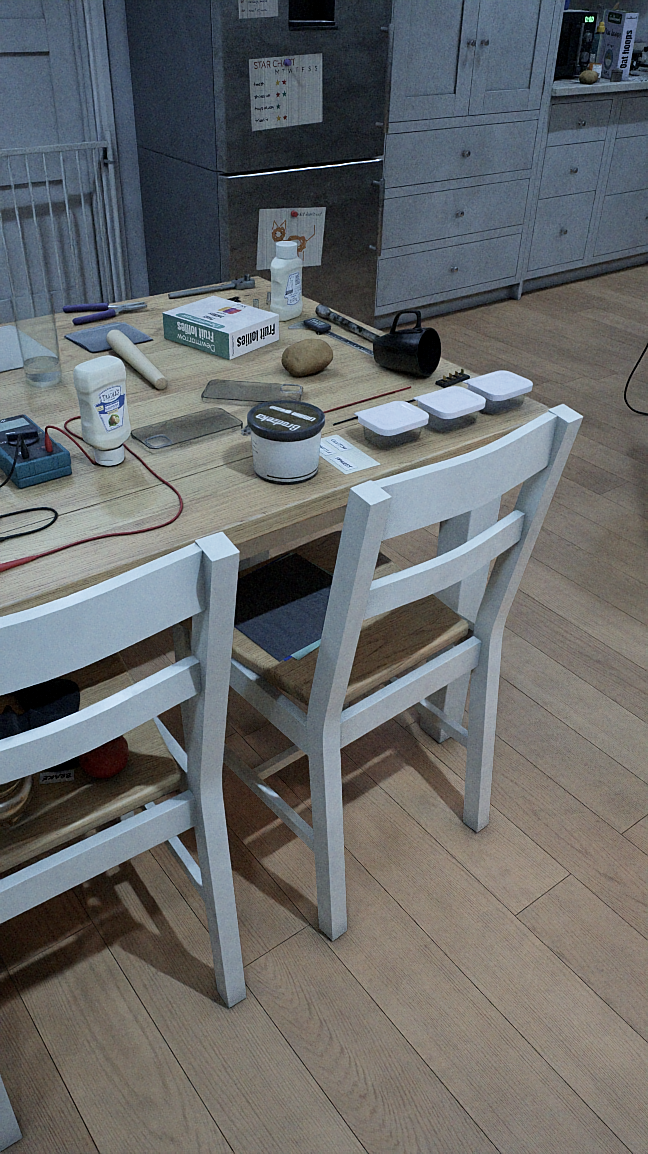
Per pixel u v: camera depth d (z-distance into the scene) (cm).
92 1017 139.1
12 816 109.4
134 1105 128.7
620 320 420.1
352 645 118.0
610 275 480.7
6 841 110.5
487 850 167.4
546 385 352.8
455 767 184.4
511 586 141.2
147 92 327.8
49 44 323.9
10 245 349.7
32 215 349.4
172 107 317.7
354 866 163.6
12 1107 128.0
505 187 400.5
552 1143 126.1
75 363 160.6
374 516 102.5
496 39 360.6
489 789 167.0
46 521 116.2
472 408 139.8
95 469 128.1
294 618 148.7
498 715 197.5
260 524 119.8
